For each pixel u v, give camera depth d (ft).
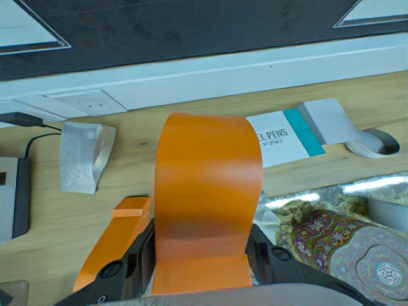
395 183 1.013
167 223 0.213
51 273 0.835
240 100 1.236
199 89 0.864
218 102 1.227
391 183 1.013
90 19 0.451
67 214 0.936
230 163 0.201
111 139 1.047
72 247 0.877
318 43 0.775
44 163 1.042
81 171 0.900
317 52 0.753
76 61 0.593
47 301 0.795
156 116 1.177
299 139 0.867
